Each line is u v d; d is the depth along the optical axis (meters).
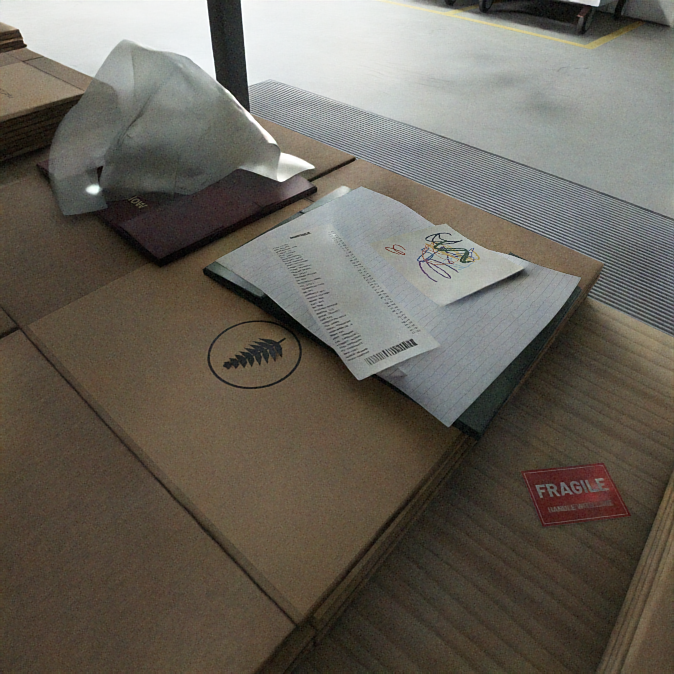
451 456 0.355
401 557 0.350
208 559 0.291
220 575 0.284
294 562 0.291
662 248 1.033
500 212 1.109
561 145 1.407
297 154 0.676
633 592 0.321
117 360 0.398
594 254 1.006
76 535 0.297
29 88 0.815
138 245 0.504
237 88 0.835
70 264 0.486
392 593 0.332
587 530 0.367
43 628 0.260
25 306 0.441
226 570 0.287
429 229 0.537
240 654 0.256
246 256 0.486
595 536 0.364
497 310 0.438
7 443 0.340
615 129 1.518
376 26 2.319
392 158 1.282
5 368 0.389
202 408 0.368
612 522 0.372
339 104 1.544
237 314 0.442
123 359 0.399
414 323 0.423
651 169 1.324
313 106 1.525
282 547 0.297
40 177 0.611
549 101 1.669
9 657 0.249
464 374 0.385
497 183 1.207
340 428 0.360
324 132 1.385
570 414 0.445
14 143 0.759
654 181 1.273
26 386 0.377
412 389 0.370
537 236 0.552
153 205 0.553
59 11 2.420
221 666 0.252
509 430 0.431
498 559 0.351
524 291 0.460
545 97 1.696
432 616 0.322
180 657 0.254
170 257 0.489
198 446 0.344
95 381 0.382
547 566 0.348
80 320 0.430
